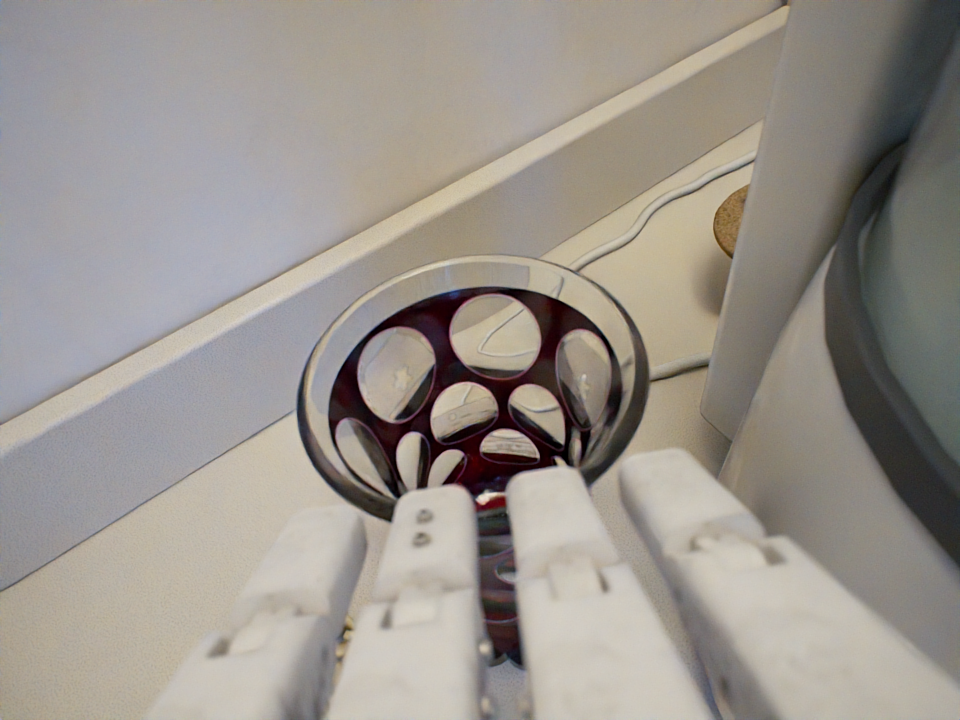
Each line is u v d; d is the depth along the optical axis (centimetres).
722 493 8.9
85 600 27.6
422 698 5.7
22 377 25.7
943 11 13.1
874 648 5.3
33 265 23.7
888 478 10.7
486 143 34.2
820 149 15.9
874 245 14.6
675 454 10.5
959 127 15.6
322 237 31.0
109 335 27.0
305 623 7.6
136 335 27.8
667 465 10.1
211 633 7.7
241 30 23.7
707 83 40.0
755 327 21.3
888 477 10.7
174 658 25.3
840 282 12.4
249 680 6.4
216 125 25.0
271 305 28.8
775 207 18.0
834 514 12.3
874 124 14.6
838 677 5.1
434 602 7.5
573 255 39.1
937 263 14.0
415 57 28.8
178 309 28.3
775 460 14.7
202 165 25.5
